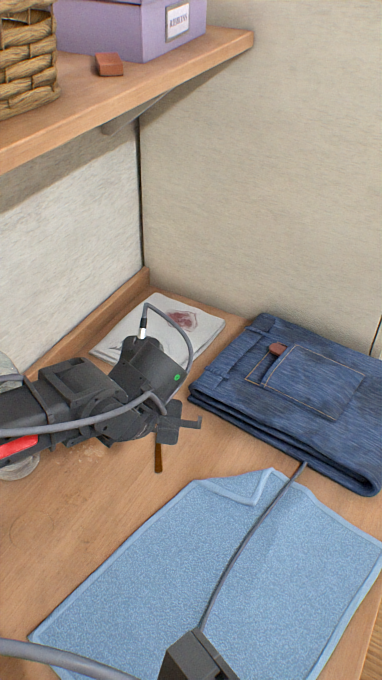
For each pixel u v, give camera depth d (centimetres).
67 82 60.4
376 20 73.7
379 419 89.4
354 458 83.1
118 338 106.9
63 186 90.9
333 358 99.6
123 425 56.2
